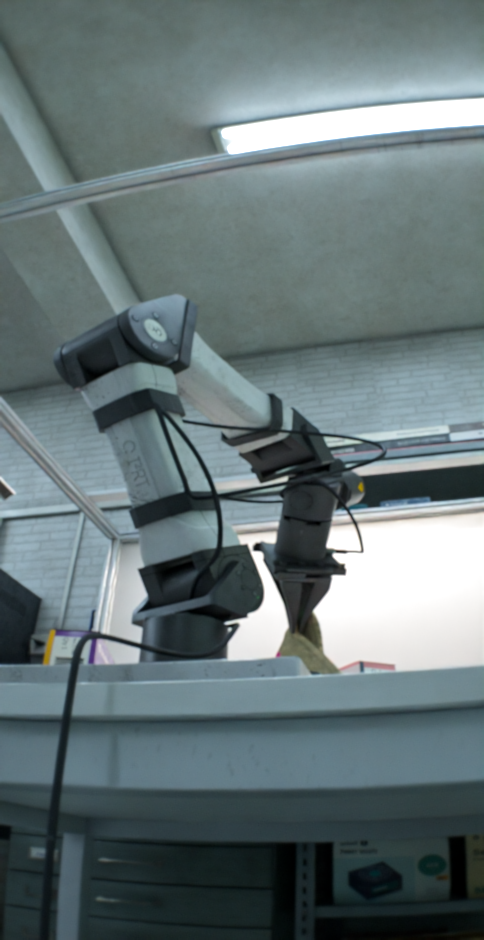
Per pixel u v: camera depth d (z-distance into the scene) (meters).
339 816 1.087
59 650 0.993
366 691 0.347
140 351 0.564
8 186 1.981
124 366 0.562
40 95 1.913
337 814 1.040
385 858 1.280
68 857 1.274
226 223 2.436
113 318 0.572
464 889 1.310
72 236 2.182
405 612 1.564
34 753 0.372
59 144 2.108
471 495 2.119
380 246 2.511
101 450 2.873
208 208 2.374
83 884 1.236
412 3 1.544
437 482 2.058
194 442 2.780
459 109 1.903
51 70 1.820
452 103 1.863
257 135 2.050
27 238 2.179
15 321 2.897
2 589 2.181
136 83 1.890
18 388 3.303
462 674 0.341
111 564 1.812
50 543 2.590
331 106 1.968
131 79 1.874
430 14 1.580
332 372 2.880
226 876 1.308
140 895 1.307
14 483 2.861
